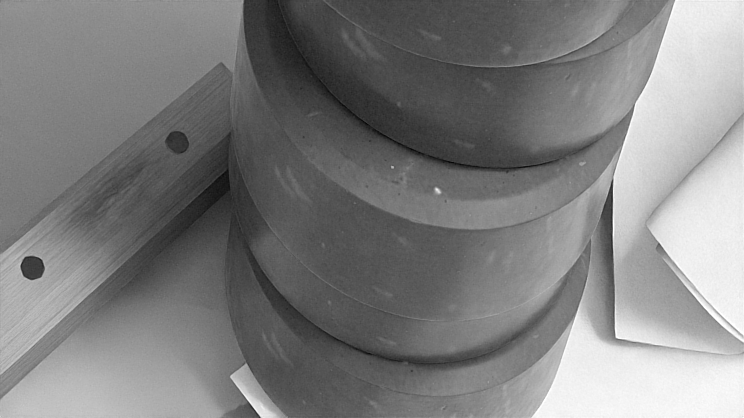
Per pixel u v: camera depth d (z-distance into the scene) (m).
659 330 0.500
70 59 0.531
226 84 0.501
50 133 0.519
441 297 0.416
